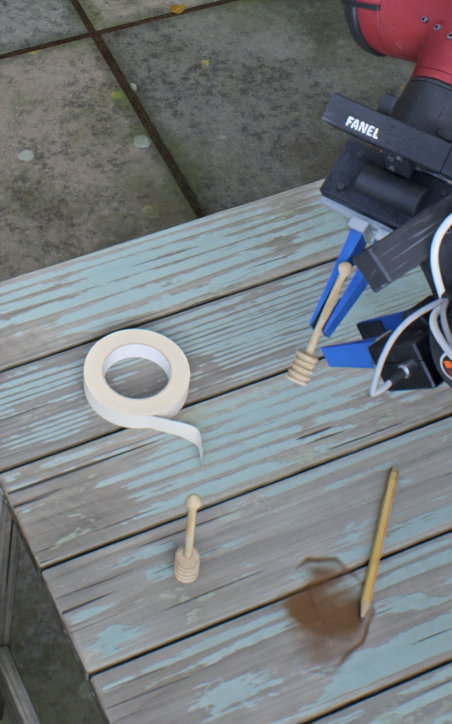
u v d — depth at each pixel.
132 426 1.484
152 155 2.718
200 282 1.611
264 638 1.339
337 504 1.432
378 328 1.370
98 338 1.563
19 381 1.521
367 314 1.585
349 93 2.834
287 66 2.881
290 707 1.297
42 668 2.063
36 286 1.603
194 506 1.305
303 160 2.715
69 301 1.590
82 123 2.769
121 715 1.290
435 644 1.338
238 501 1.432
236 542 1.403
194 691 1.305
